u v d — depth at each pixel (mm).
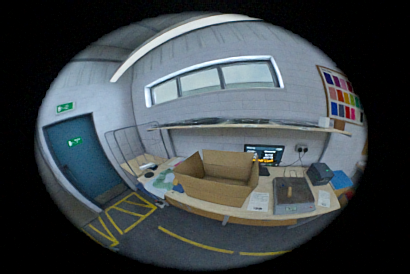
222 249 304
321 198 207
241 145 970
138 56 279
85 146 855
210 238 529
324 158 510
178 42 605
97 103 856
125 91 1251
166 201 1141
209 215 855
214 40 475
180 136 1273
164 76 959
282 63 372
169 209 1111
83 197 490
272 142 804
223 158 758
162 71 929
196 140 1190
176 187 725
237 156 701
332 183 251
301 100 491
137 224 662
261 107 721
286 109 613
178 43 619
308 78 319
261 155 766
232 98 799
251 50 414
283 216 262
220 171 815
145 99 1279
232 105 832
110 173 1251
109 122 1152
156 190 706
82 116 724
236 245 340
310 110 479
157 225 732
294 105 553
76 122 656
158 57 863
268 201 446
